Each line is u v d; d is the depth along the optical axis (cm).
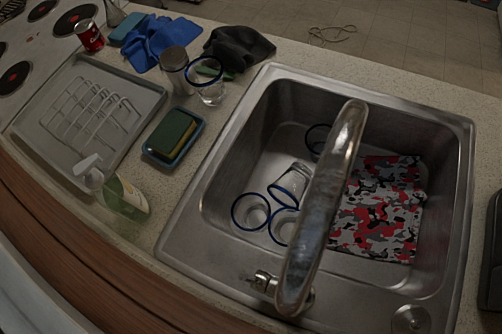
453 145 61.3
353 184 69.4
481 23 237.3
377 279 55.2
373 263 57.5
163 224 45.7
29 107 57.9
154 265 35.4
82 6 86.8
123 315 19.3
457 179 53.5
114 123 56.0
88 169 33.0
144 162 53.1
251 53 73.4
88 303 19.2
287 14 231.0
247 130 62.7
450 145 62.5
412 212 64.6
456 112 64.1
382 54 204.9
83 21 68.8
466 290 39.8
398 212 64.4
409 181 70.1
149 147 54.8
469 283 40.5
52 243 22.2
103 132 56.2
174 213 46.9
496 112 64.3
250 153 66.9
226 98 64.5
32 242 21.7
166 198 48.9
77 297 19.3
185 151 54.0
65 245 22.5
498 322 35.6
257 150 70.6
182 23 79.4
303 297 16.2
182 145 55.1
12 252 19.4
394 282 54.7
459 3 255.5
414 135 67.8
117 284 21.1
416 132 66.8
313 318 37.4
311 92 69.3
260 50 73.5
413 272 54.3
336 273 56.0
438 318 37.0
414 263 56.0
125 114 59.7
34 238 22.1
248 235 60.7
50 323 15.5
